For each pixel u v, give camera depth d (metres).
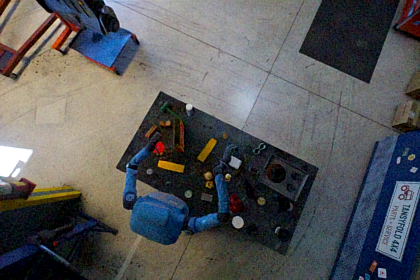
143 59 2.977
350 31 3.140
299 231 2.595
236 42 3.064
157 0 3.164
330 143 2.814
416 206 1.905
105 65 2.758
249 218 1.789
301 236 2.584
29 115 2.785
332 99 2.934
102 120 2.796
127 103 2.849
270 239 1.761
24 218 1.880
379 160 2.579
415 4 2.852
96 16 2.044
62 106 2.819
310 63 3.030
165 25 3.088
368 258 2.115
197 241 2.544
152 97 2.874
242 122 2.839
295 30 3.126
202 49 3.029
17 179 2.628
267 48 3.058
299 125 2.851
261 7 3.186
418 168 2.060
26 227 1.960
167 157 1.869
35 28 3.027
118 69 2.939
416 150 2.171
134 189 1.492
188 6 3.158
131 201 1.408
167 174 1.841
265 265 2.513
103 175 2.663
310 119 2.871
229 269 2.495
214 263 2.503
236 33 3.092
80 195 2.611
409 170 2.140
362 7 3.225
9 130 2.741
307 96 2.933
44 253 1.610
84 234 2.528
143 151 1.536
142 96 2.873
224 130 1.928
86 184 2.637
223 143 1.905
